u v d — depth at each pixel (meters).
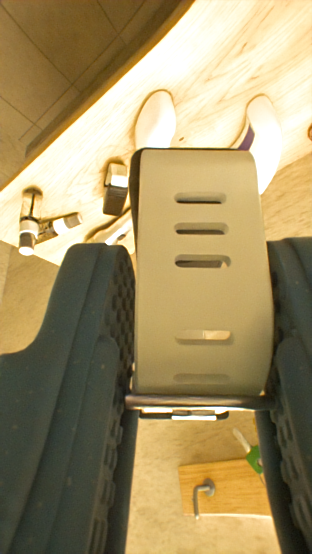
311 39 0.347
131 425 0.056
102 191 0.493
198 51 0.337
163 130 0.344
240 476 0.361
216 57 0.344
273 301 0.050
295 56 0.357
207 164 0.055
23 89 1.159
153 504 0.429
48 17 1.004
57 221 0.522
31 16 1.002
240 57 0.348
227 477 0.369
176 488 0.417
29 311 0.831
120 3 0.992
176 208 0.052
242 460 0.366
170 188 0.053
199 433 0.425
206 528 0.380
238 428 0.396
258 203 0.052
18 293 0.909
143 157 0.056
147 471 0.451
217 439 0.407
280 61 0.358
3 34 1.032
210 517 0.381
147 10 1.011
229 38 0.331
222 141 0.441
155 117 0.347
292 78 0.376
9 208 0.500
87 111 0.379
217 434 0.410
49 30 1.026
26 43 1.049
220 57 0.345
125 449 0.053
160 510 0.420
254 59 0.352
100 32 1.040
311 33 0.343
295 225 0.451
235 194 0.053
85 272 0.050
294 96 0.396
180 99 0.380
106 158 0.441
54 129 1.232
